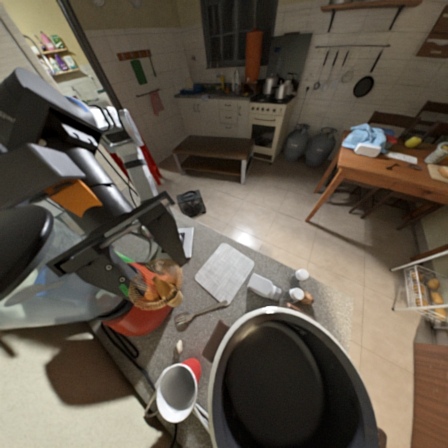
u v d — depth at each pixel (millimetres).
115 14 1389
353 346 902
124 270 158
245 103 1913
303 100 1922
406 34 1139
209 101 2153
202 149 1920
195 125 2628
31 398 181
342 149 1060
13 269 110
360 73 1476
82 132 132
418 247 1269
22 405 166
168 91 2267
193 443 250
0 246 122
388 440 635
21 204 78
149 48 1794
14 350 219
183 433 259
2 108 95
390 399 731
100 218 127
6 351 209
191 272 468
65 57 2666
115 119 269
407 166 876
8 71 591
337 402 206
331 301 383
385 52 1283
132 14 1501
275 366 274
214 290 426
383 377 793
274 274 443
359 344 905
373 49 1311
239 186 2041
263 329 314
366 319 985
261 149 2155
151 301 165
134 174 370
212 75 2280
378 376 799
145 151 1943
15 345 227
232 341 222
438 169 806
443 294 943
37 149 71
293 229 1519
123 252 537
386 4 985
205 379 309
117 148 338
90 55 1413
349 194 1771
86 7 1200
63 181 85
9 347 217
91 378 274
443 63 1131
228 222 1651
